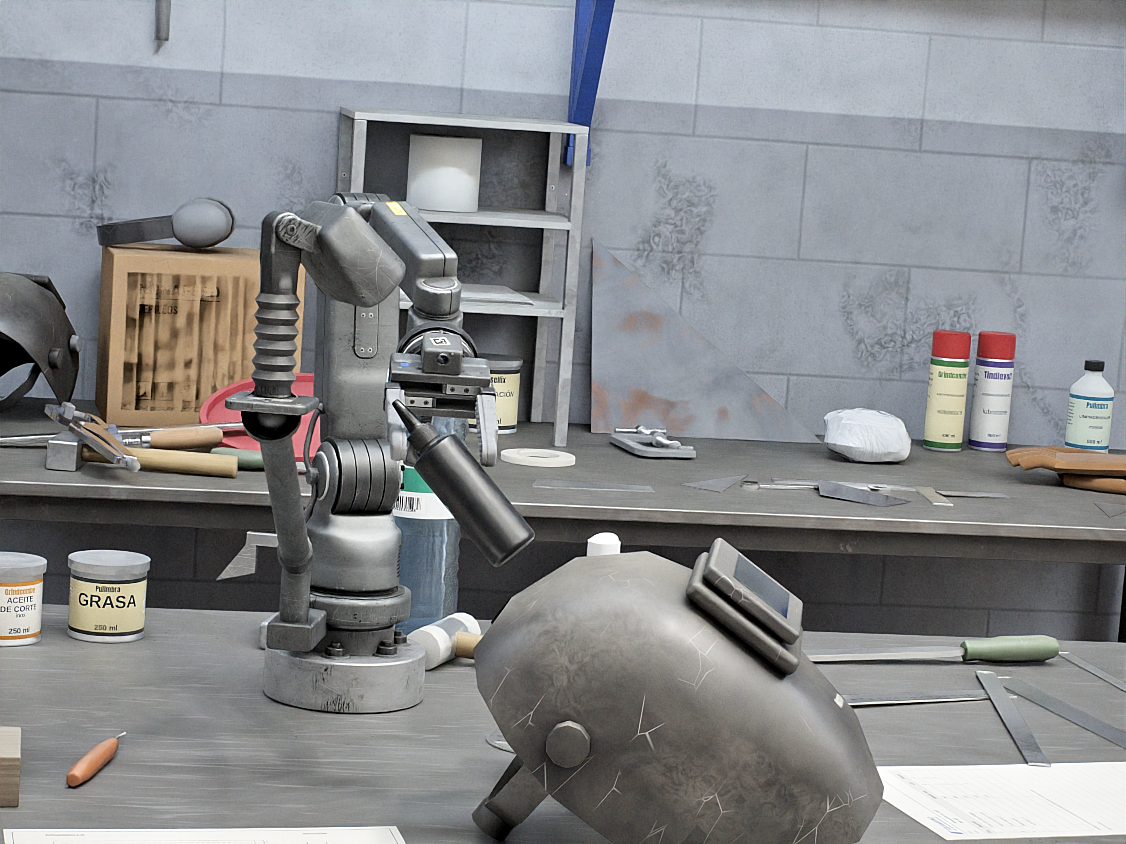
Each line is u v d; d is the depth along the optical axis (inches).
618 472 160.42
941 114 181.96
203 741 90.03
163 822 80.52
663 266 180.53
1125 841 85.76
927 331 184.03
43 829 78.86
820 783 76.68
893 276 183.09
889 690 104.65
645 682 75.84
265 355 79.91
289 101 175.11
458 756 90.40
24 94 172.46
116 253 163.28
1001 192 183.40
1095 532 152.55
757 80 179.68
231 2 173.63
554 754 75.73
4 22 171.62
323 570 95.68
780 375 182.88
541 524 148.75
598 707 75.96
